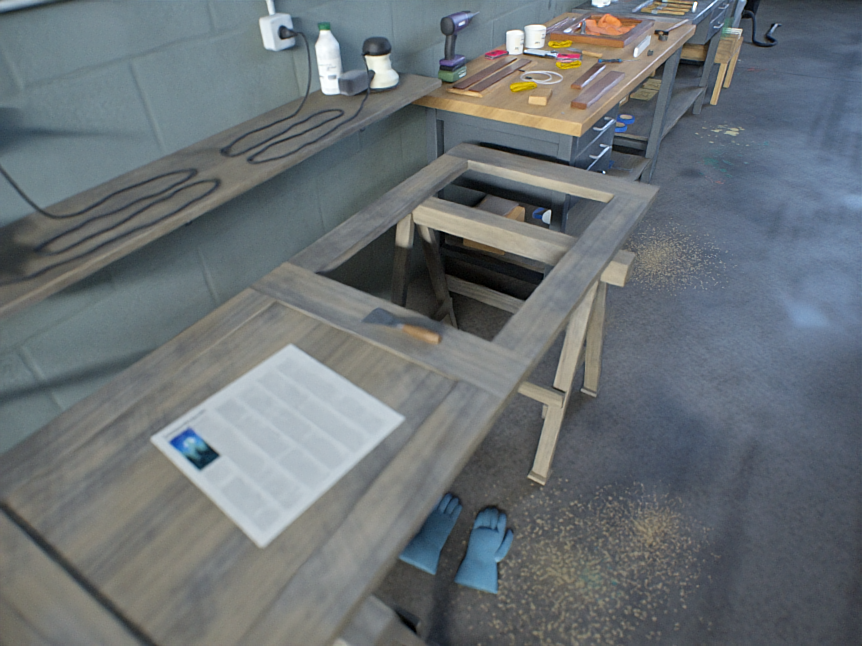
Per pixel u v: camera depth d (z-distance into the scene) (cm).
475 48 252.9
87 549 88.5
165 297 159.4
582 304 157.8
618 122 360.8
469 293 214.1
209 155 144.2
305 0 166.2
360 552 86.1
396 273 190.1
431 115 225.0
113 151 133.9
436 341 119.4
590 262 143.5
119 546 88.7
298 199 190.8
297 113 165.5
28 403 136.7
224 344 124.7
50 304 133.3
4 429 133.9
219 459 100.8
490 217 169.3
